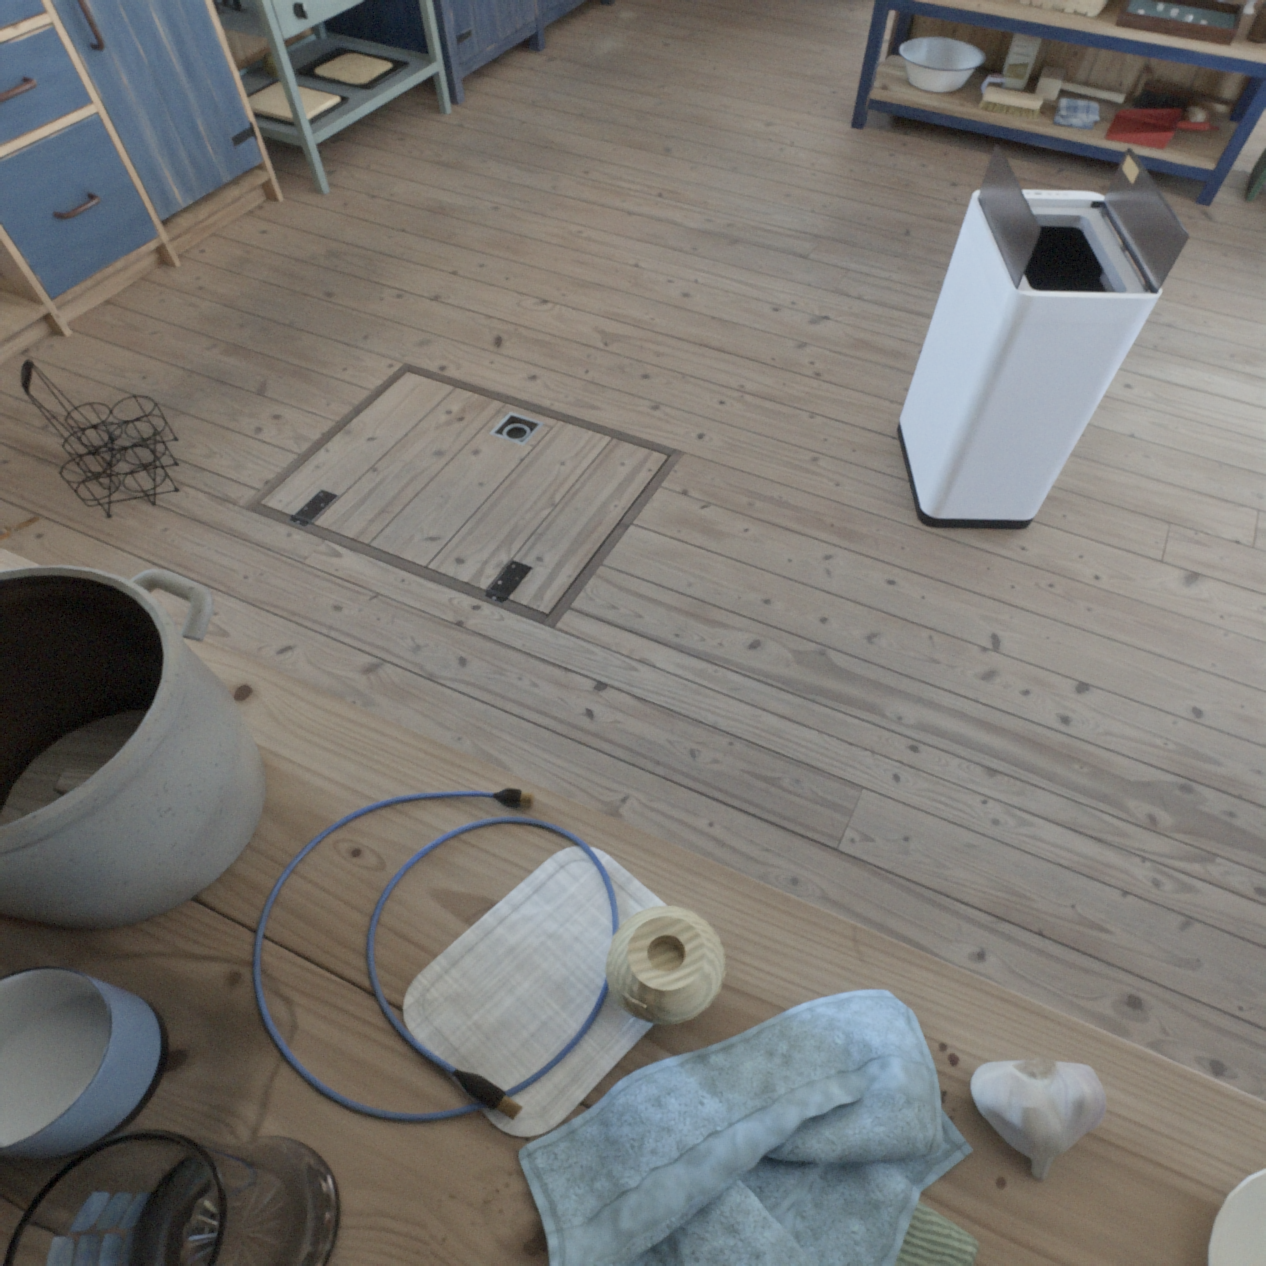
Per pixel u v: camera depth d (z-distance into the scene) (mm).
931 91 3031
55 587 528
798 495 2008
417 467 2039
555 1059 514
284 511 1948
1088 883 1471
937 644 1763
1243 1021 1343
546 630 1765
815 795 1559
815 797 1557
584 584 1838
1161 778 1592
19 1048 511
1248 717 1674
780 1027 524
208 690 528
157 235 2420
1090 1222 477
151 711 463
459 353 2299
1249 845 1517
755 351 2329
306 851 592
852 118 3105
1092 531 1960
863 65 2958
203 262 2533
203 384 2205
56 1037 514
